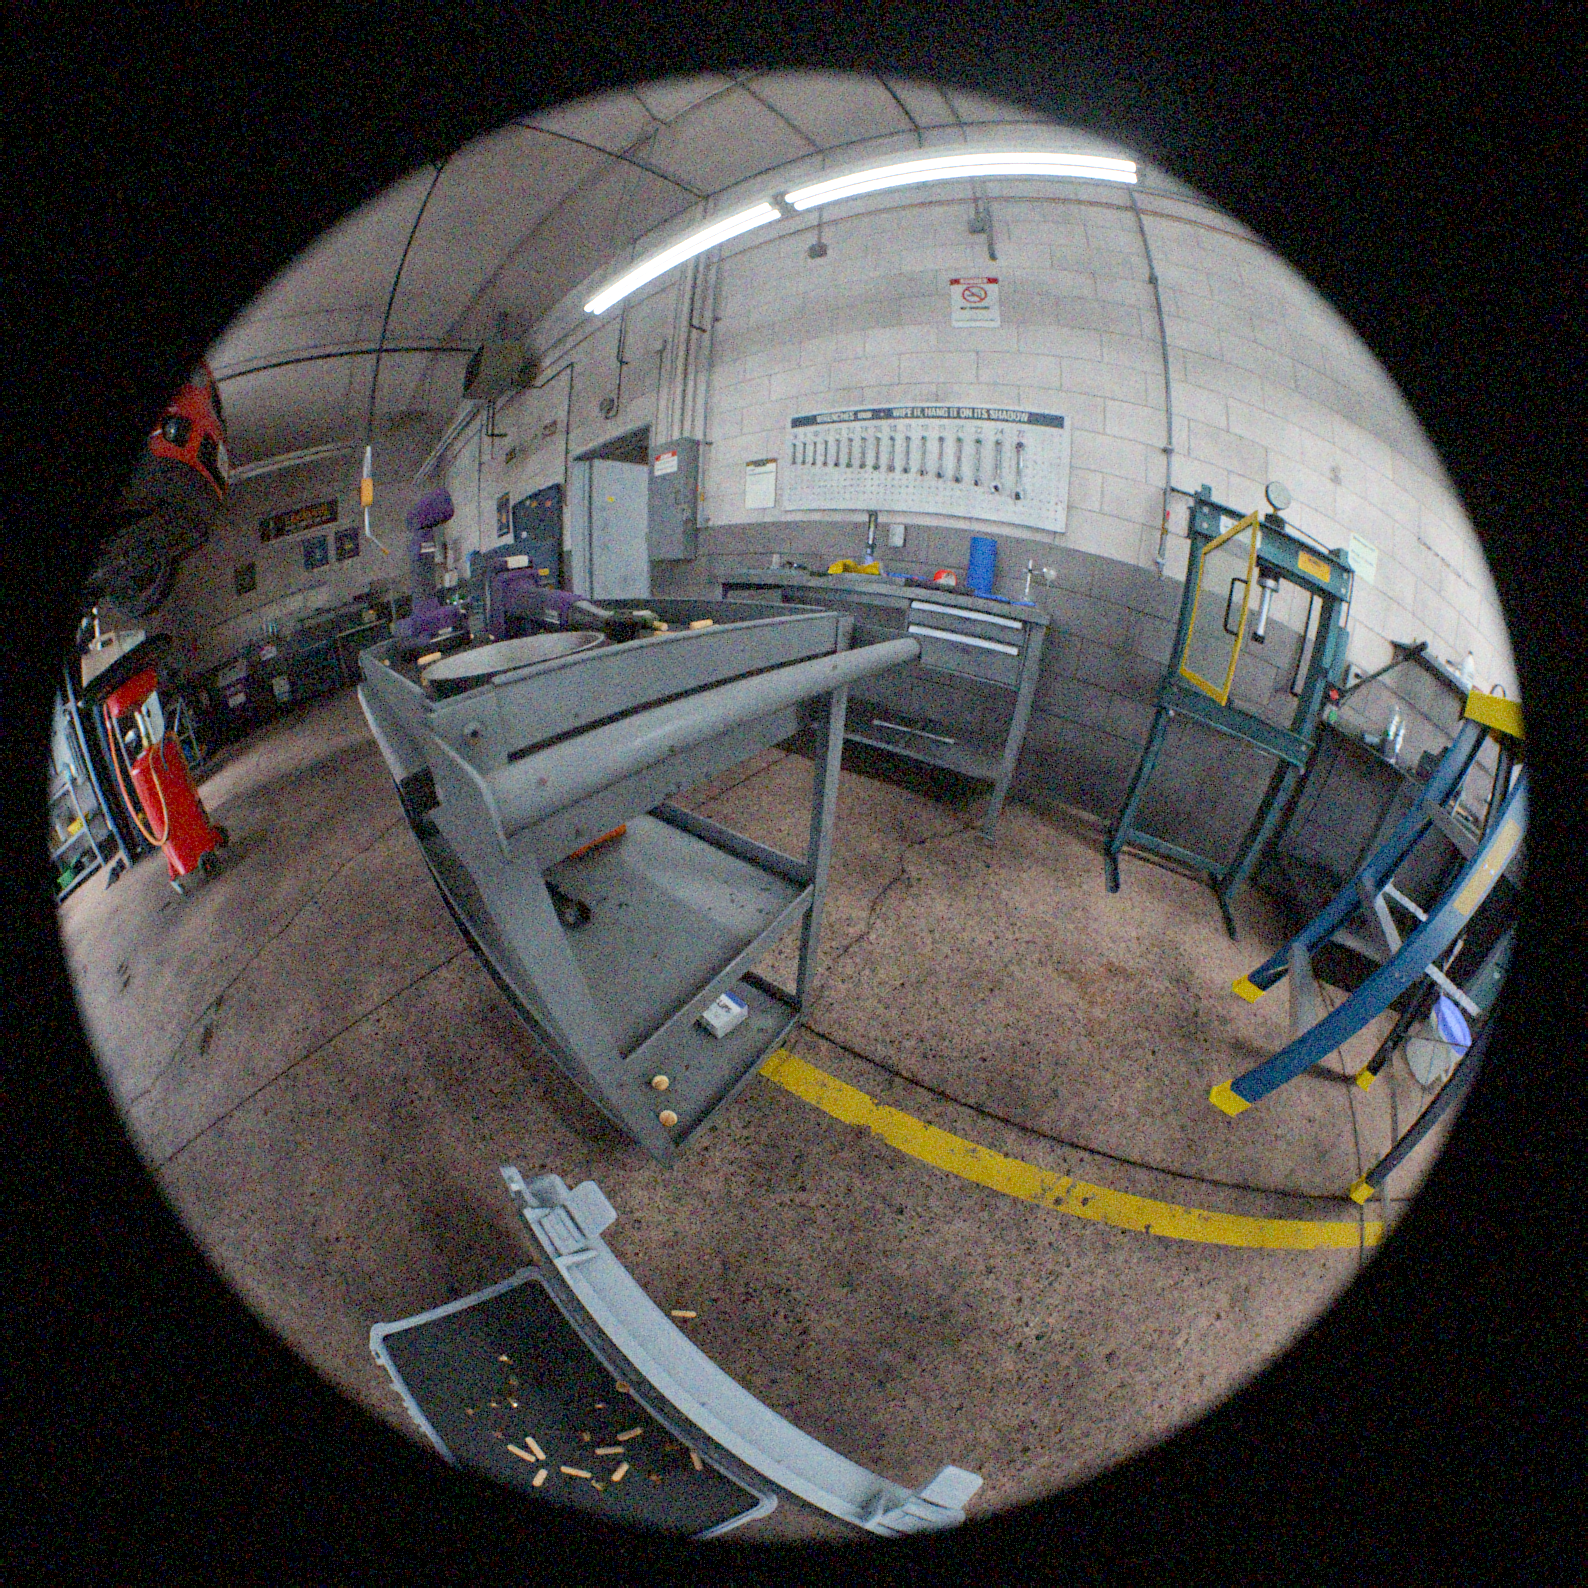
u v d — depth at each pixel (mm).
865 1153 675
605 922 584
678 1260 465
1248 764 1270
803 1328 363
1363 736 657
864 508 1872
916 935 1213
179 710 665
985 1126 703
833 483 1887
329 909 1008
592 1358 214
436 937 1034
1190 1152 505
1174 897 1313
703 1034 783
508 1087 708
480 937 523
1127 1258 354
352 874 1190
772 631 360
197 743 2084
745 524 2294
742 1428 76
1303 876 1029
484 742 185
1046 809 1895
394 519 4348
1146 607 1352
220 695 2455
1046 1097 740
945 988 1044
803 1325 368
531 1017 756
